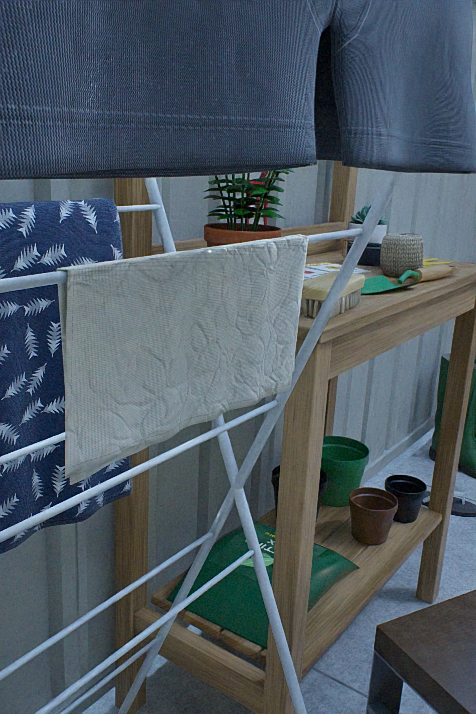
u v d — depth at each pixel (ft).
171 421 1.589
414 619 2.877
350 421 6.445
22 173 0.709
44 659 3.711
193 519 4.616
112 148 0.849
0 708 3.519
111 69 0.819
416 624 2.847
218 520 2.878
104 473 2.657
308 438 2.953
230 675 3.572
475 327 4.701
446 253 7.676
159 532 4.351
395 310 3.362
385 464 7.366
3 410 2.222
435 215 7.247
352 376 6.268
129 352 1.436
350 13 1.213
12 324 2.193
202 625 3.803
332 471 4.981
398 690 3.012
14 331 2.207
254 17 0.997
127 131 0.867
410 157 1.601
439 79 1.606
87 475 1.441
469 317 4.680
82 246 2.367
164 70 0.897
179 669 4.525
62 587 3.709
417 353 7.683
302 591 3.226
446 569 5.775
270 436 5.284
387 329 3.467
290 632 3.241
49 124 0.734
